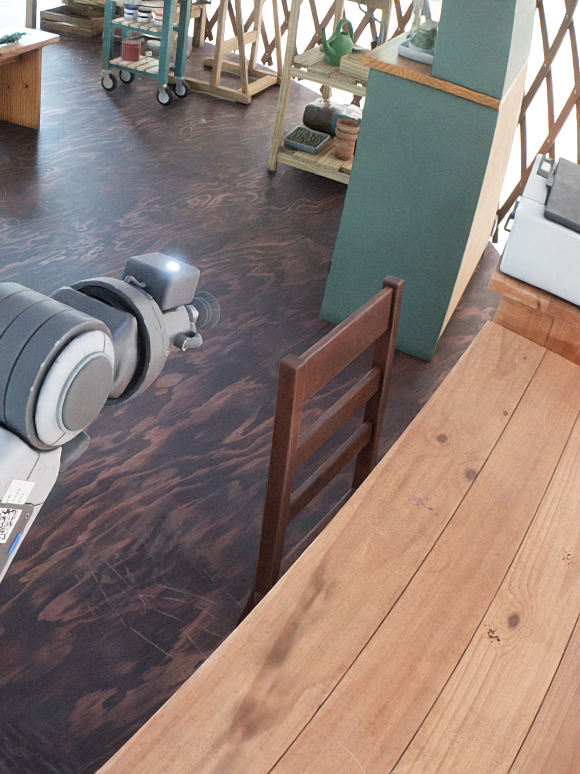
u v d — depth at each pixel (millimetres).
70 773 1533
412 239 2467
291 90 4860
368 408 1420
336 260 2673
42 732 1606
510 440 1121
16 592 1890
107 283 459
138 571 1940
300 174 3804
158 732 780
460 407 1182
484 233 2867
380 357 1362
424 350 2607
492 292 3002
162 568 1947
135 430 2339
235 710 797
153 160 3862
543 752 713
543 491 1034
